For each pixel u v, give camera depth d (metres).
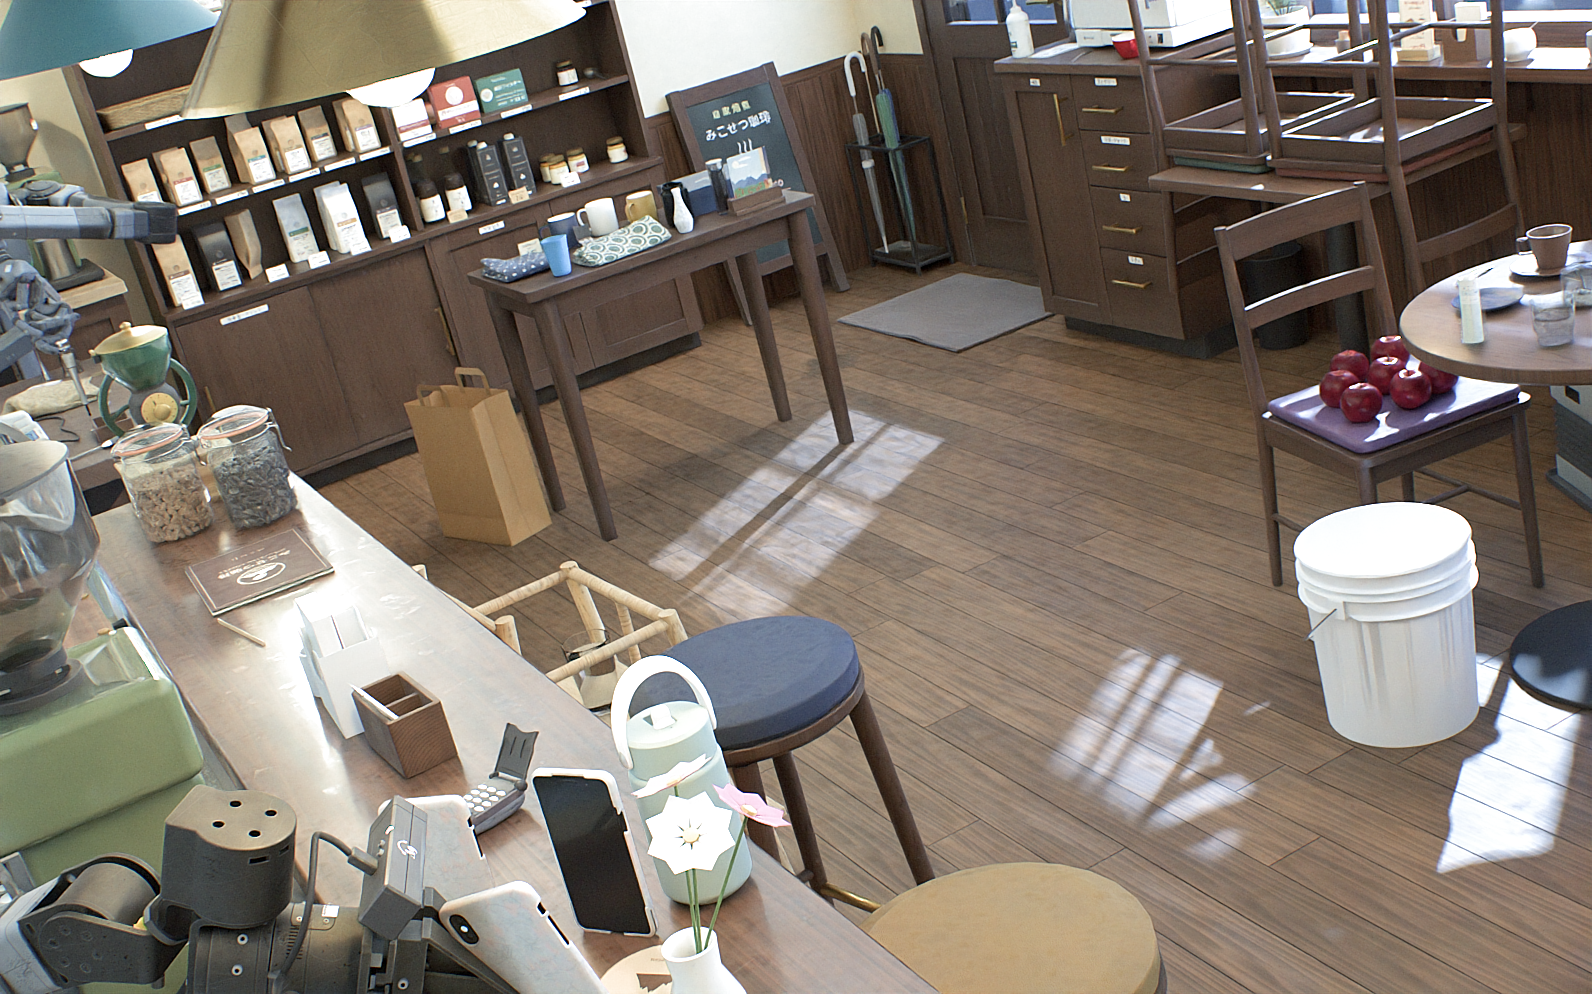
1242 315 3.850
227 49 0.986
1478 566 3.944
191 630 2.273
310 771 1.828
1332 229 4.664
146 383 2.702
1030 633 4.125
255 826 1.116
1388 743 3.371
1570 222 4.617
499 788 1.655
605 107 6.820
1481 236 4.293
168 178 5.981
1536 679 3.447
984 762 3.649
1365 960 2.842
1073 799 3.452
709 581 4.816
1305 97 4.831
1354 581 3.254
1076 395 5.507
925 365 6.107
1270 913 3.002
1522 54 4.380
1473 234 4.278
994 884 1.924
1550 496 4.176
